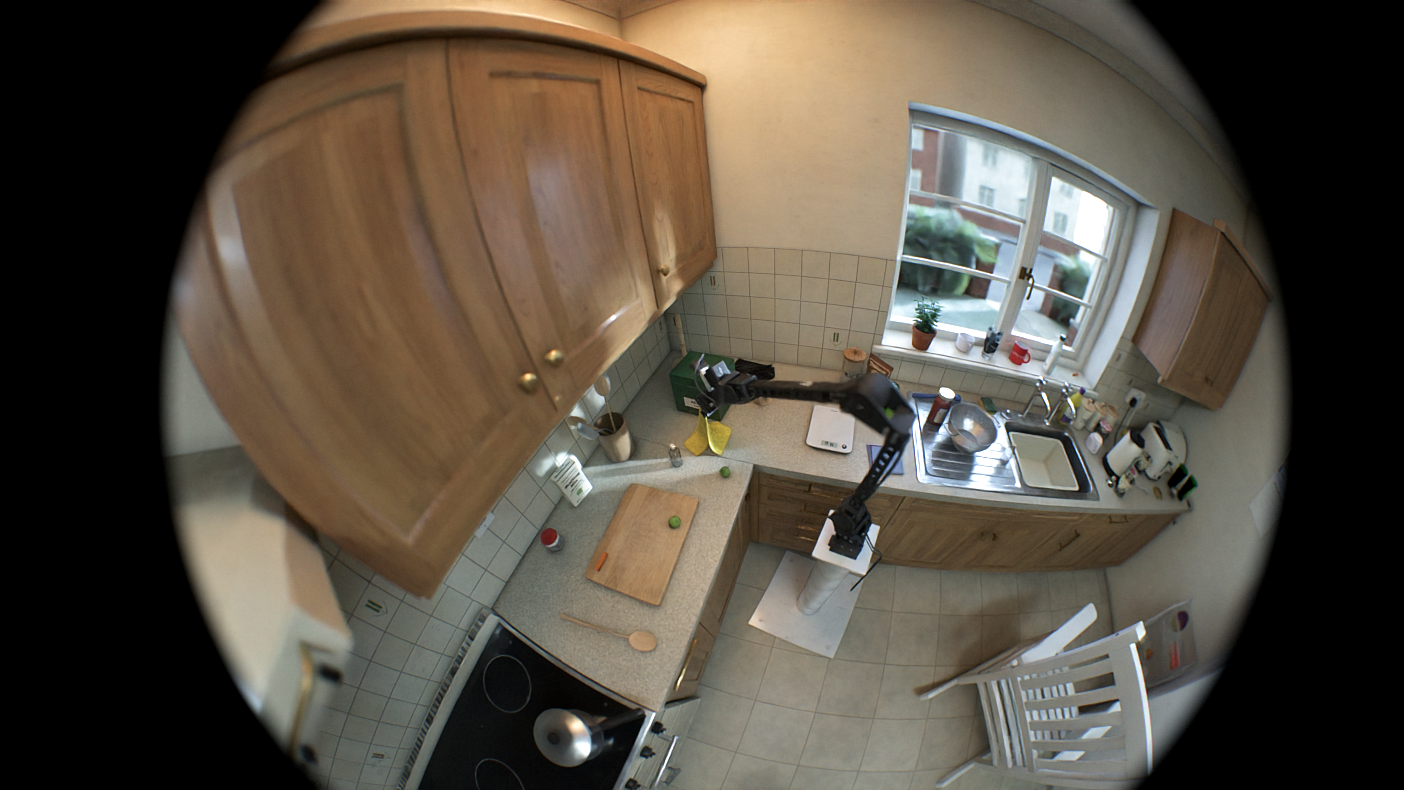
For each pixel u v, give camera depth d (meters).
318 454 0.158
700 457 1.130
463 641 0.546
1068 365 1.051
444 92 0.181
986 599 1.209
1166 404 0.626
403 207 0.217
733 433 1.206
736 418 1.265
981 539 0.999
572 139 0.443
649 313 0.861
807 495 1.185
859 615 1.343
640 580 0.775
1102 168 0.385
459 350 0.363
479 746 0.327
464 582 0.605
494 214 0.357
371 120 0.110
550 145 0.404
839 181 0.925
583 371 0.647
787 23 0.560
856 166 0.867
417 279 0.271
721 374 0.917
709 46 0.682
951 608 1.241
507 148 0.332
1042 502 0.766
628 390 1.361
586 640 0.651
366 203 0.163
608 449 1.082
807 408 1.275
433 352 0.319
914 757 0.666
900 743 0.753
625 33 0.664
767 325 1.416
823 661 1.187
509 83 0.268
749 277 1.290
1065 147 0.443
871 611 1.346
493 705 0.447
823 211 1.019
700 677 1.063
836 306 1.246
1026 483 0.872
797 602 1.415
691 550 0.863
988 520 0.958
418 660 0.386
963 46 0.400
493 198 0.344
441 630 0.492
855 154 0.839
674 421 1.279
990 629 1.067
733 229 1.177
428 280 0.289
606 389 1.066
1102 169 0.387
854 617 1.340
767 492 1.257
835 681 1.095
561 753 0.342
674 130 0.749
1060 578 1.096
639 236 0.739
